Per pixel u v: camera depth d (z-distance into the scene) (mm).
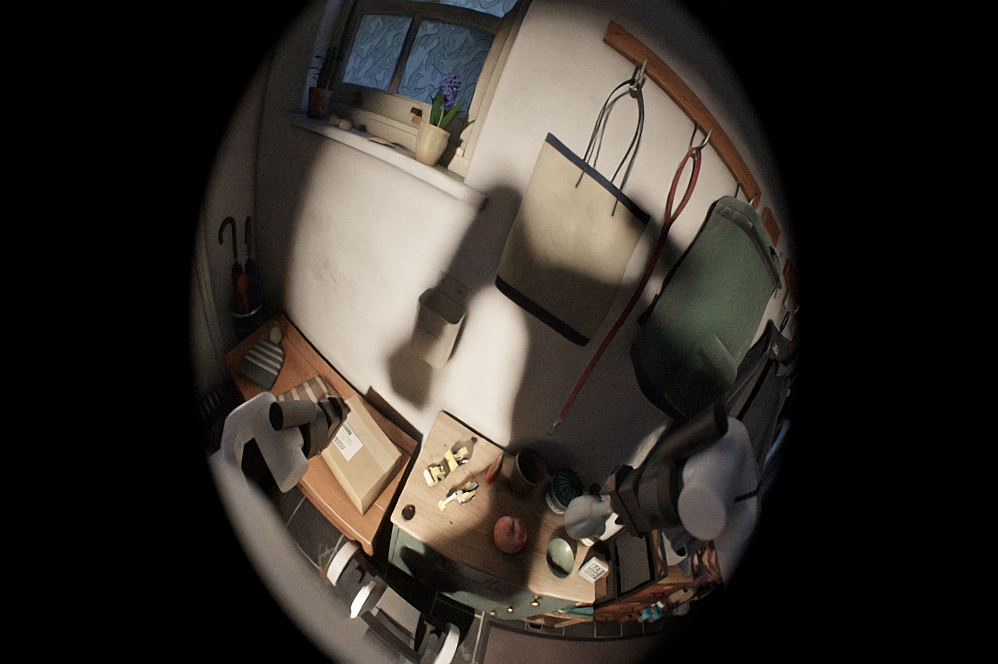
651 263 446
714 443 173
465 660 593
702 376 337
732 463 139
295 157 598
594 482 791
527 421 744
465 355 707
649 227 469
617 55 347
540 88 423
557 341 625
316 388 742
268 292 910
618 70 361
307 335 902
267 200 700
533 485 616
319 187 621
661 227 460
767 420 354
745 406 459
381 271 675
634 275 517
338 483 601
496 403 745
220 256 585
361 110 585
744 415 428
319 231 682
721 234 307
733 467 136
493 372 705
